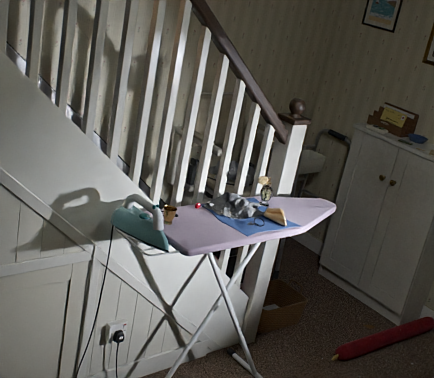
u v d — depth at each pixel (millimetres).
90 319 2669
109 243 2586
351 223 3995
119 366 2890
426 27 3737
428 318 3808
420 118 3823
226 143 2784
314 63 4255
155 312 2901
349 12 4132
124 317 2795
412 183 3643
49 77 3151
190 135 2626
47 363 2642
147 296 2819
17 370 2561
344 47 4189
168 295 2914
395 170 3710
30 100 2140
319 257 4477
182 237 2418
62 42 2150
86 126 2313
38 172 2264
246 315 3309
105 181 2455
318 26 4143
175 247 2374
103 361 2822
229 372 3146
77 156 2336
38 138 2213
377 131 3796
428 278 3811
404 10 3834
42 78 2987
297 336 3537
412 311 3852
